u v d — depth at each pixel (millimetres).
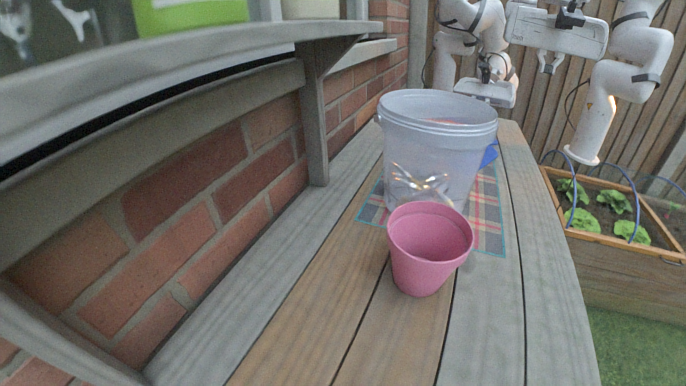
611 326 849
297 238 437
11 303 100
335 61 394
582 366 205
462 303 312
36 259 145
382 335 288
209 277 363
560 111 1139
